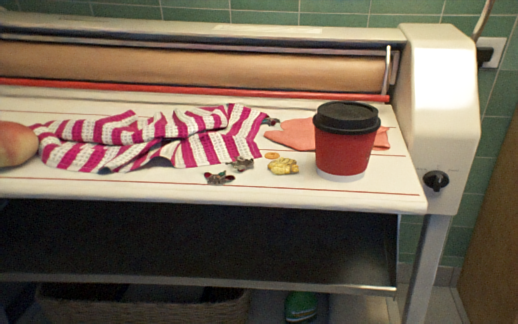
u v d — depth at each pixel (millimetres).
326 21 1057
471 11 1027
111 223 997
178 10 1066
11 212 1031
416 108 739
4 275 849
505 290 1149
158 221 1002
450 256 1451
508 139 1165
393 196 598
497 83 1117
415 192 609
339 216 1023
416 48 783
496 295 1200
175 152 670
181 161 672
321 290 836
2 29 997
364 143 590
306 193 600
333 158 603
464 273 1435
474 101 741
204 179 628
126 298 1223
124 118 774
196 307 1057
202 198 600
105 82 1094
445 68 766
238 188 608
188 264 895
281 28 914
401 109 831
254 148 705
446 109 737
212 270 882
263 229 982
